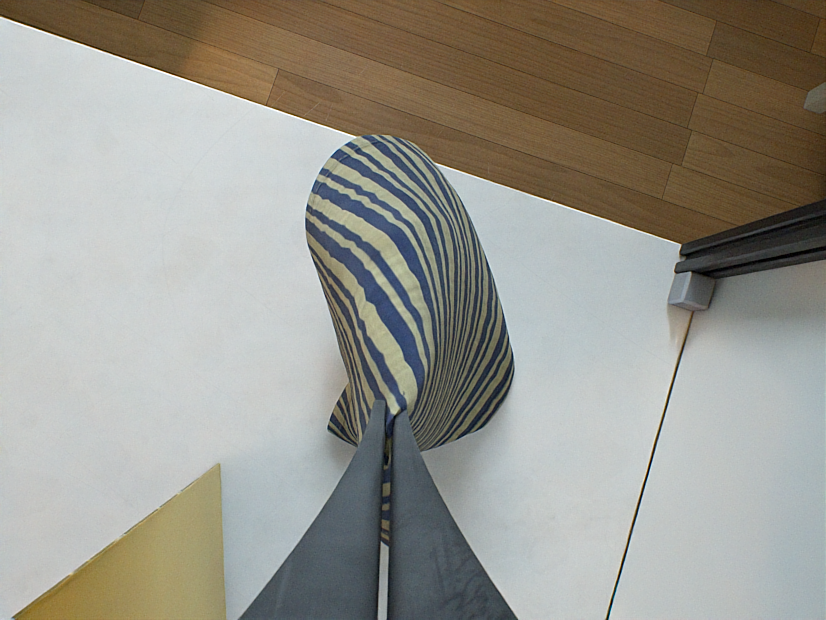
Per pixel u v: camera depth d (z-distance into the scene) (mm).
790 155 1159
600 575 329
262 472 322
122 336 322
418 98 1123
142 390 321
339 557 104
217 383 323
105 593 188
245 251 328
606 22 1154
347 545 106
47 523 314
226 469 321
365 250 208
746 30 1170
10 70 327
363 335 185
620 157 1139
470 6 1140
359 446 136
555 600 327
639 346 338
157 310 324
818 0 1182
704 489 279
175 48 1102
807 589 205
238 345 325
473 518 327
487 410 324
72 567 313
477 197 338
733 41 1167
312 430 325
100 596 185
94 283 323
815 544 208
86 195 325
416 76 1126
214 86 1102
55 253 322
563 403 334
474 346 284
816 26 1179
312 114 1109
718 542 257
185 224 327
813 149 1163
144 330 323
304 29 1118
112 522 316
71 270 322
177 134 330
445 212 252
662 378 338
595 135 1139
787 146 1160
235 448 322
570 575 328
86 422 318
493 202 338
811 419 227
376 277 195
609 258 340
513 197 339
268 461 322
